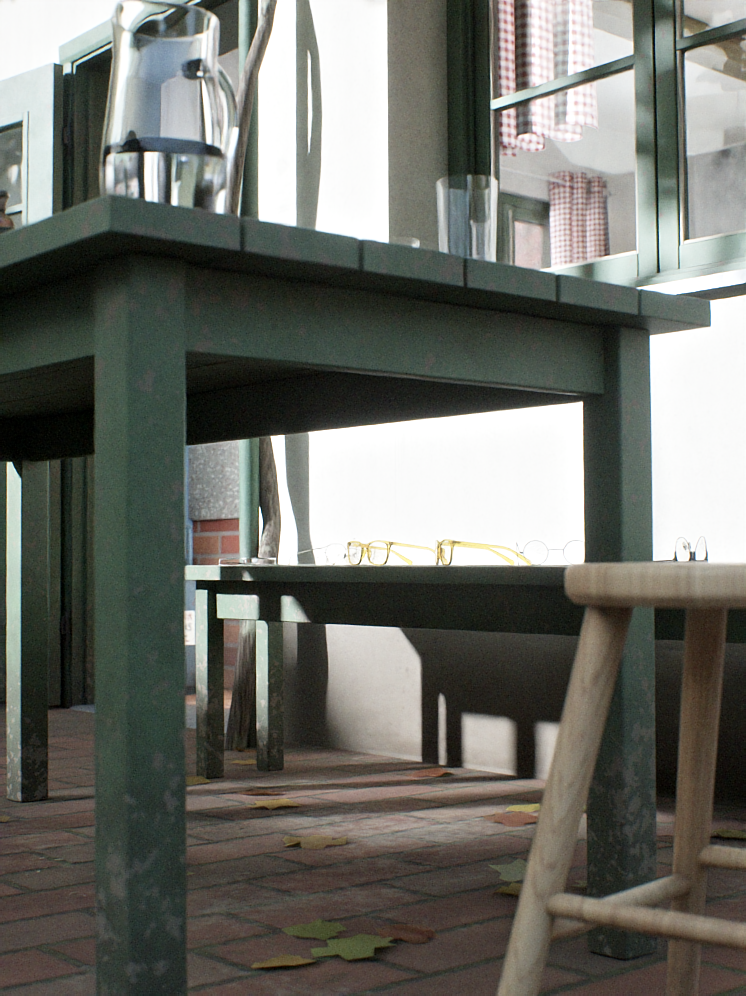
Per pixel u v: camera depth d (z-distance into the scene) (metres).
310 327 1.394
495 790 2.847
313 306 1.397
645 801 1.664
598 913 1.111
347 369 1.426
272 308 1.365
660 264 3.067
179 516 1.267
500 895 1.963
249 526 3.543
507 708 3.064
